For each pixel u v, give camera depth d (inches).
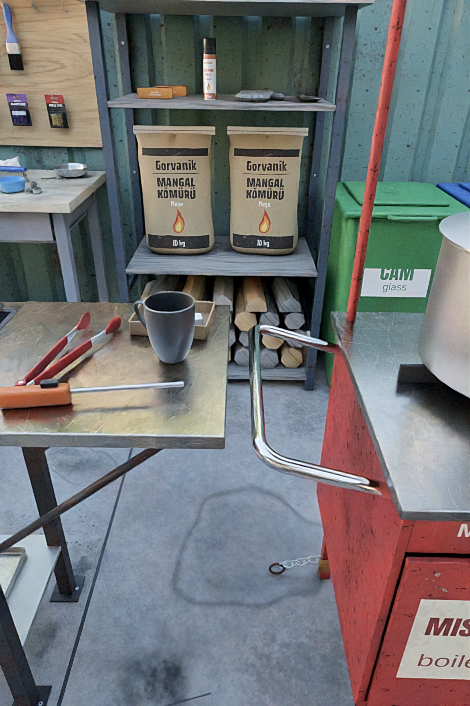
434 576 28.77
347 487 28.57
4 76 83.90
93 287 105.09
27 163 91.90
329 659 51.61
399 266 76.24
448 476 27.12
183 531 65.12
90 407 29.39
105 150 72.06
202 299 92.69
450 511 25.07
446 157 90.64
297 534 64.97
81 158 91.96
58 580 55.96
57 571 55.15
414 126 88.05
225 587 58.34
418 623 31.10
